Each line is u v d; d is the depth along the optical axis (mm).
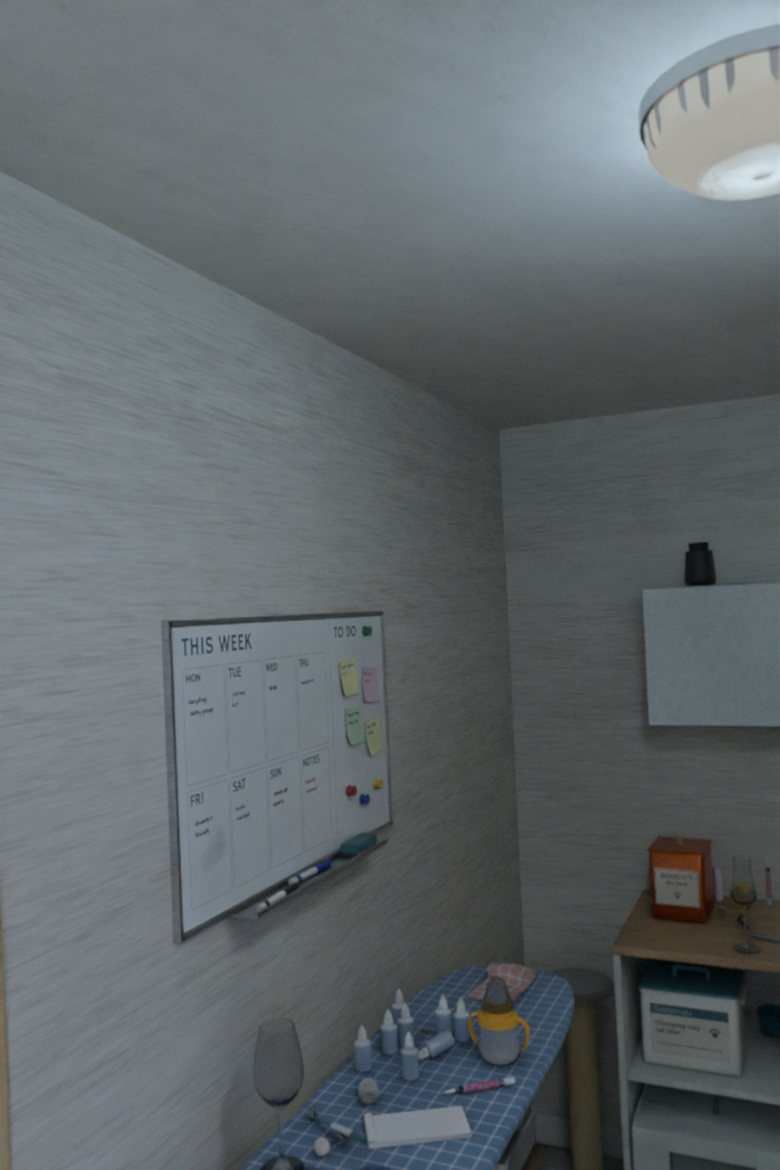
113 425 1380
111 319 1388
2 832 1156
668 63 1031
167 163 1206
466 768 2675
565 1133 3018
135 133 1129
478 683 2808
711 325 2038
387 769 2162
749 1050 2558
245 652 1650
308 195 1317
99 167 1209
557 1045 1888
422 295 1758
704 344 2189
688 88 1026
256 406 1744
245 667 1648
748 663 2606
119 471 1387
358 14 922
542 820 3063
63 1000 1233
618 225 1471
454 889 2542
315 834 1844
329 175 1259
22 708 1195
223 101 1067
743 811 2807
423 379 2404
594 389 2604
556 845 3043
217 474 1617
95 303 1358
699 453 2863
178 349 1534
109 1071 1304
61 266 1299
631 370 2407
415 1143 1556
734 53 984
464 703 2688
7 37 934
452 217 1413
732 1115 2478
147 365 1459
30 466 1228
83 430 1322
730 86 995
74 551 1294
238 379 1693
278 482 1803
